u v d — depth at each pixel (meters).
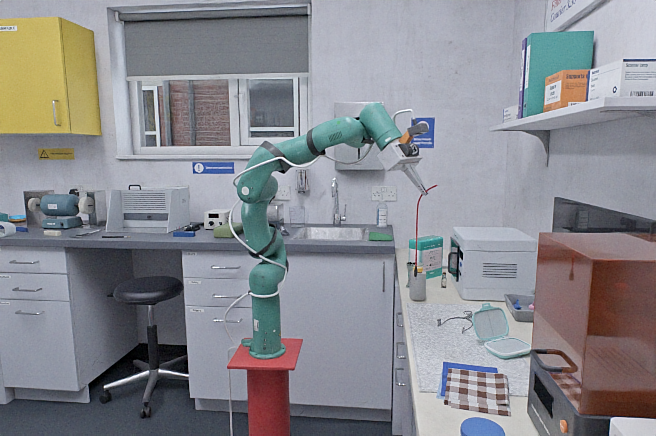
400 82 2.394
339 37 2.394
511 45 2.307
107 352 2.461
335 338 2.037
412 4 2.330
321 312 2.026
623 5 1.243
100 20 2.521
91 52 2.517
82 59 2.443
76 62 2.395
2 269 2.171
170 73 2.621
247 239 1.411
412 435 1.589
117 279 2.545
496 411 0.918
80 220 2.479
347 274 1.986
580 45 1.388
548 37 1.396
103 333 2.423
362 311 2.004
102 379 2.542
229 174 2.573
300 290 2.021
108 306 2.464
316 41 2.410
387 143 1.196
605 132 1.334
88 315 2.296
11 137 2.686
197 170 2.588
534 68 1.414
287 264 1.522
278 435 1.474
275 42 2.532
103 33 2.531
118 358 2.565
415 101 2.401
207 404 2.227
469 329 1.345
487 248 1.580
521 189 2.130
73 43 2.370
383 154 1.173
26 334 2.211
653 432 0.593
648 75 0.964
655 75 0.964
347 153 2.374
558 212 1.310
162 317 2.755
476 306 1.548
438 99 2.386
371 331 2.013
